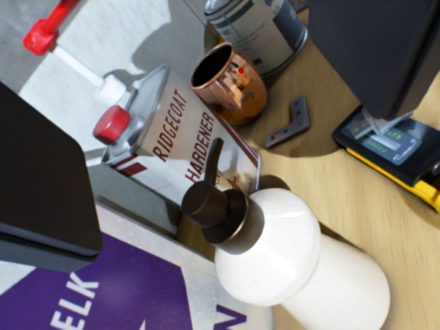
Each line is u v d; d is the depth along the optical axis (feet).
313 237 0.508
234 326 0.779
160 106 0.924
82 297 0.518
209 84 1.307
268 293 0.501
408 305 0.714
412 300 0.714
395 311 0.724
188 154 0.965
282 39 1.476
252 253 0.508
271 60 1.535
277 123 1.367
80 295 0.517
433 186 0.812
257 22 1.399
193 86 1.422
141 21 1.637
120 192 1.271
